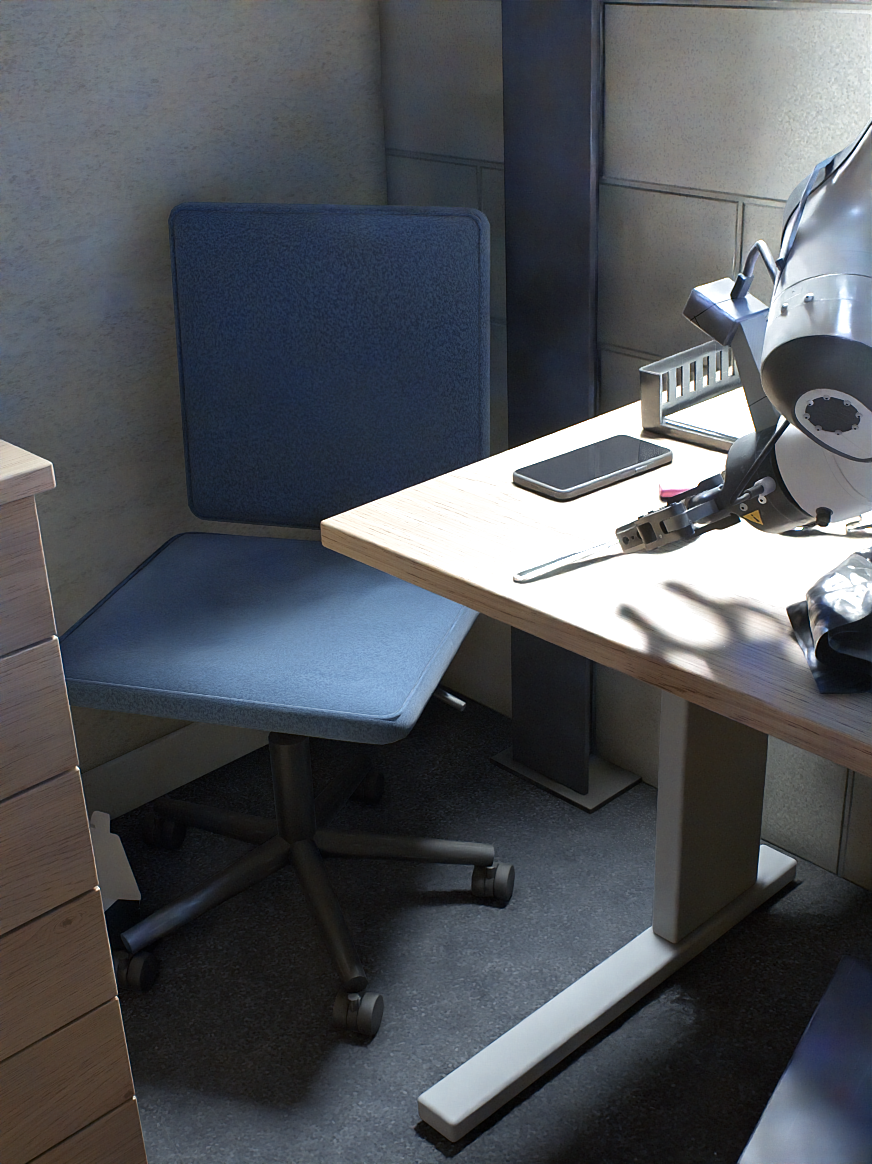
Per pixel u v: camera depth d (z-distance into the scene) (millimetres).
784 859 1959
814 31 1607
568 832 2103
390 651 1637
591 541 1220
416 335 1810
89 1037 1306
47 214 1825
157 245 1951
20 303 1835
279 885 2011
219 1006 1791
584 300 1853
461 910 1948
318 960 1865
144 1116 1629
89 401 1948
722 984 1796
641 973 1762
